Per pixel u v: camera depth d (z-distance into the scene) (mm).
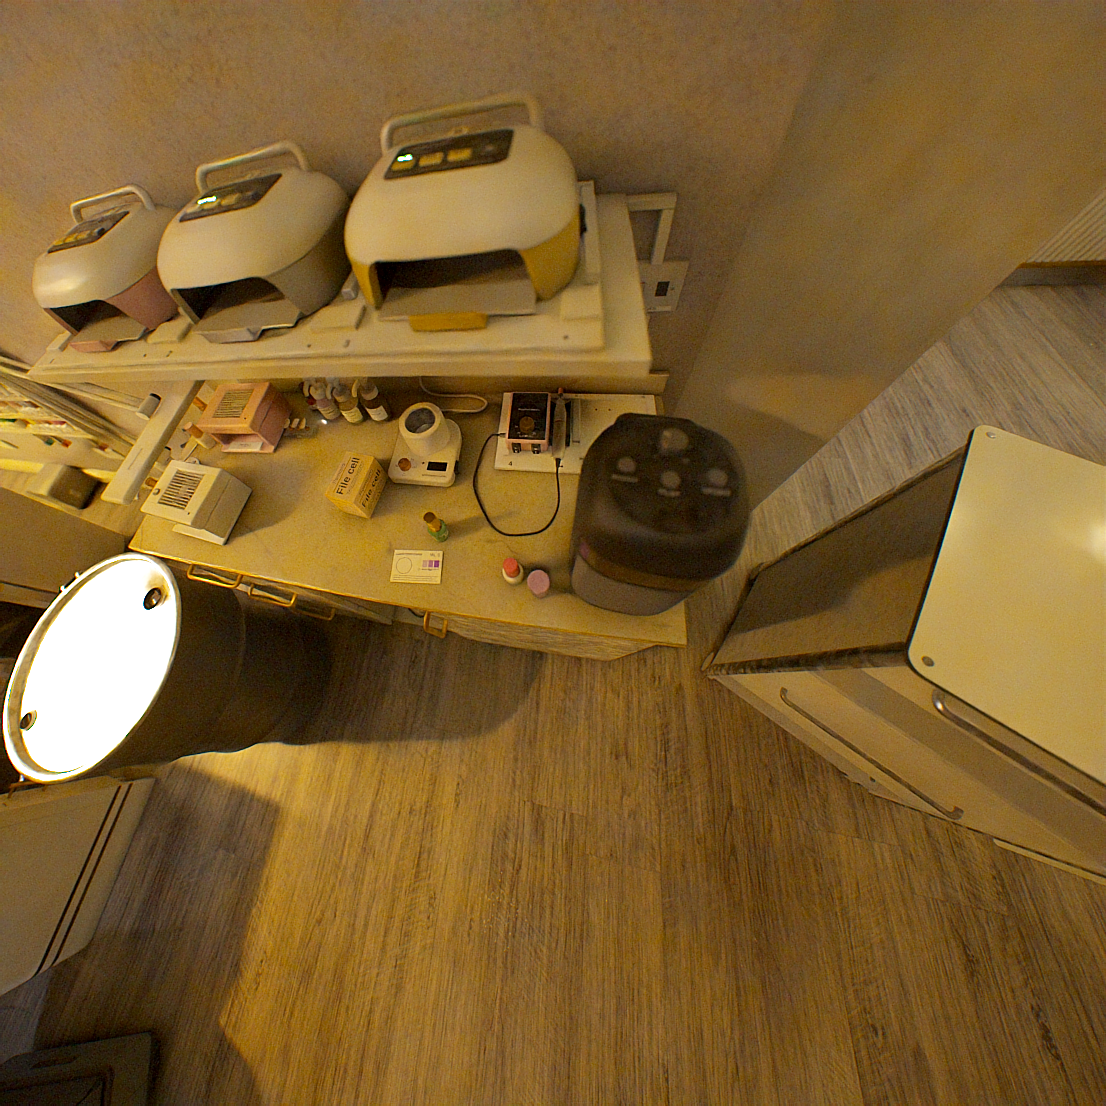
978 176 388
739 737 1020
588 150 415
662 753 1042
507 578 563
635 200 437
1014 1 285
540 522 636
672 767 1019
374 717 1254
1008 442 516
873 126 375
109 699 760
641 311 332
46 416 1276
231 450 867
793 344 630
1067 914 716
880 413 1420
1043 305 1499
